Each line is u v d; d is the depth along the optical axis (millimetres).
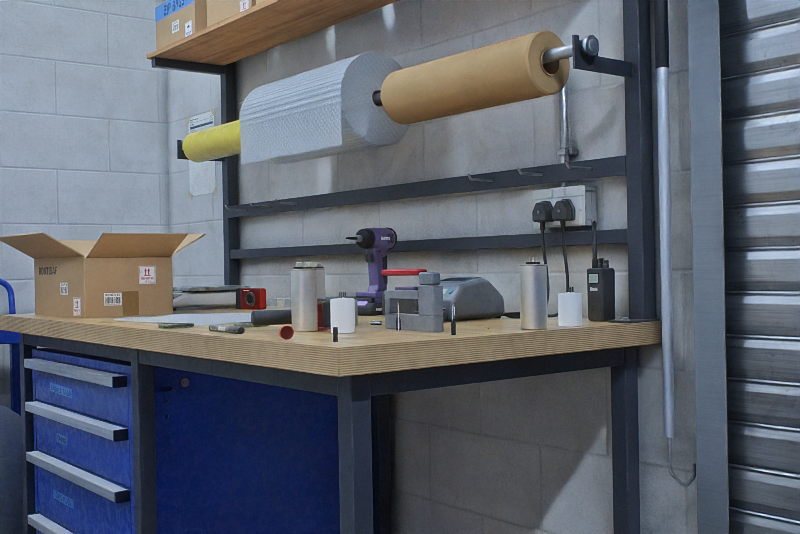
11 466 3082
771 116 1721
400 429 2649
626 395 1950
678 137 1924
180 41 2982
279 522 2497
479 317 2127
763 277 1735
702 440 1790
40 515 2786
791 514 1684
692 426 1909
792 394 1686
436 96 2125
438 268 2512
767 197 1729
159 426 2296
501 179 2254
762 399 1731
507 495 2324
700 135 1783
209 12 2917
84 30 3584
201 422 2363
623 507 1958
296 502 2529
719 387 1760
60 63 3528
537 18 2221
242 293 2945
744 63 1767
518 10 2268
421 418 2577
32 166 3462
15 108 3427
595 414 2105
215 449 2386
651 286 1955
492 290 2146
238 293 2951
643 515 2007
